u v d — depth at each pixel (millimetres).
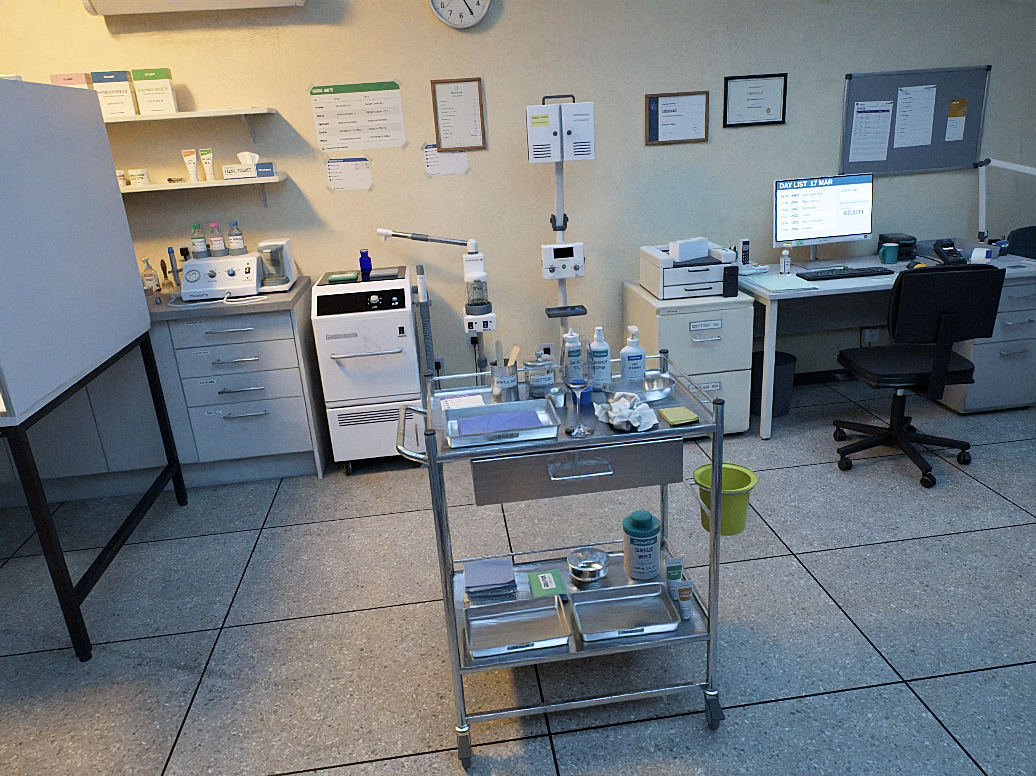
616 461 1691
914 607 2366
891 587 2471
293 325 3274
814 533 2811
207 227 3622
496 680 2171
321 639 2397
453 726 2014
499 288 3905
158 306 3249
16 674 2327
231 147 3521
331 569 2781
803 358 4263
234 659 2331
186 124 3465
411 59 3499
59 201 2439
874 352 3267
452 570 2201
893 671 2107
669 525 2930
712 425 1695
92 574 2448
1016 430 3556
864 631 2274
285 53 3423
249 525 3138
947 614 2325
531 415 1806
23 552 3041
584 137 3389
